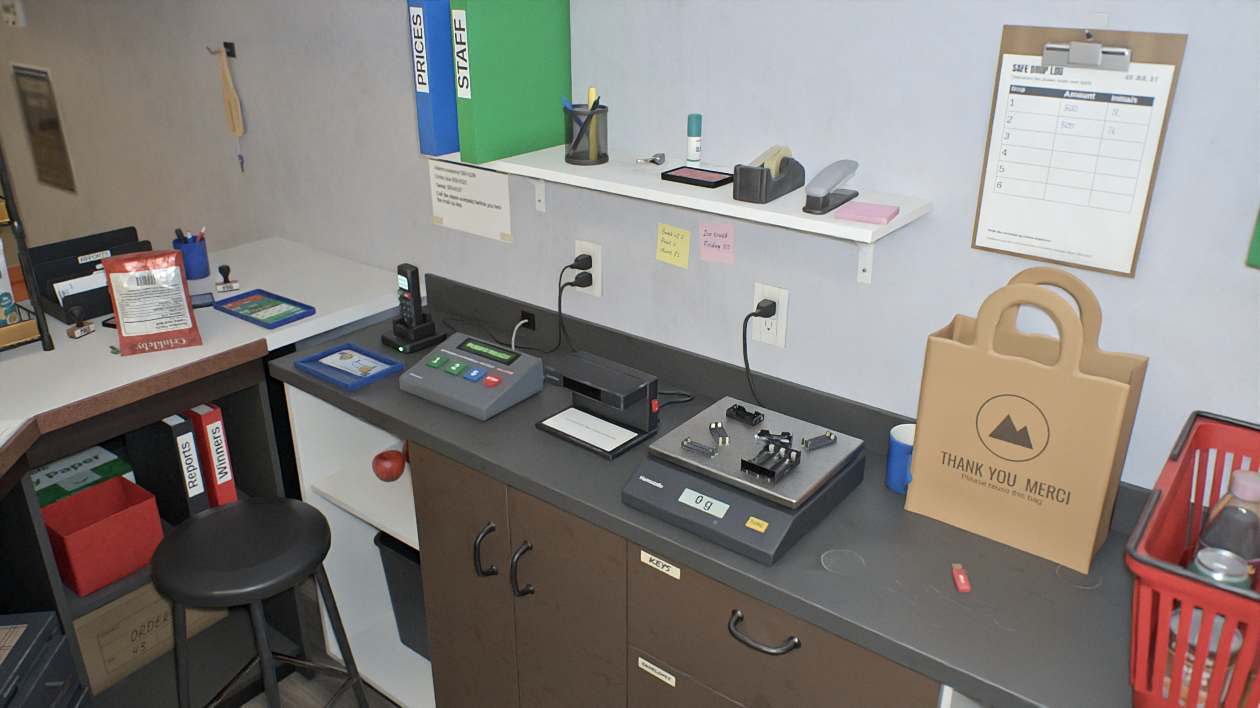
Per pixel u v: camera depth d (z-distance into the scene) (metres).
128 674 2.302
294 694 2.384
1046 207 1.367
